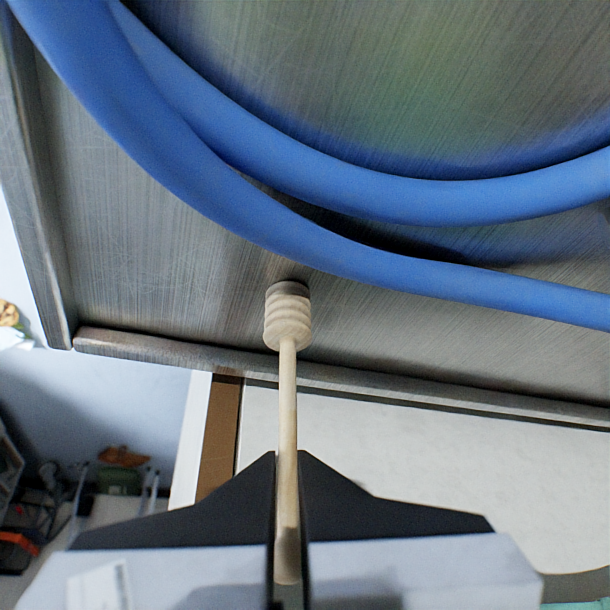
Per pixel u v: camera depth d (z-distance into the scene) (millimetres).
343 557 67
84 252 157
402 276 151
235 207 112
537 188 124
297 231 129
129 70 78
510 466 267
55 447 2671
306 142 124
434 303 187
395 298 184
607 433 321
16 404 2169
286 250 131
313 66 107
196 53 104
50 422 2359
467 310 192
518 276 161
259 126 109
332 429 241
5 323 1536
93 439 2574
